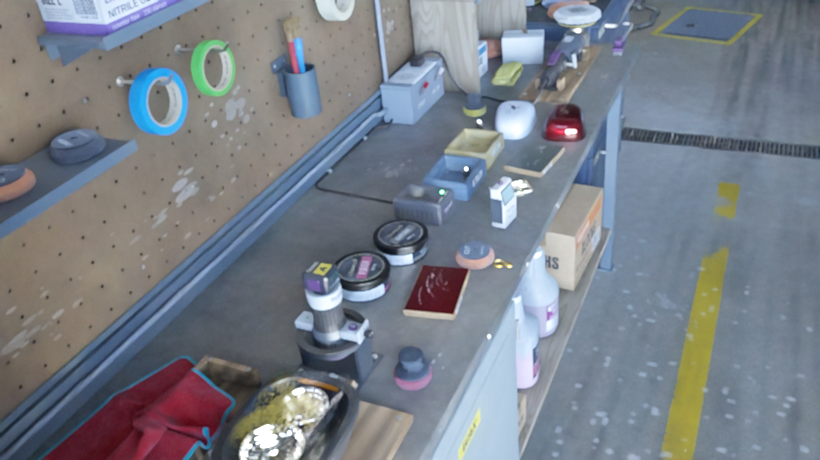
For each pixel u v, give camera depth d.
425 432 1.192
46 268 1.196
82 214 1.245
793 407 2.318
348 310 1.336
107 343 1.347
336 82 1.925
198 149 1.482
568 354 2.607
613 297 2.842
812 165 3.510
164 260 1.441
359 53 2.011
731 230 3.134
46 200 1.016
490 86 2.343
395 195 1.830
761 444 2.213
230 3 1.504
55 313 1.225
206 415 1.220
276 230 1.746
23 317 1.170
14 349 1.164
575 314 2.473
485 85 2.353
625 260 3.030
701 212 3.268
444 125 2.137
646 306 2.781
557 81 2.215
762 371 2.455
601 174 3.080
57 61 1.157
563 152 1.930
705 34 5.037
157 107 1.364
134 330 1.405
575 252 2.500
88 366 1.315
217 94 1.381
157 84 1.239
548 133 1.992
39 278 1.186
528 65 2.460
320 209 1.808
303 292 1.534
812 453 2.170
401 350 1.277
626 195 3.443
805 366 2.456
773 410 2.315
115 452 1.147
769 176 3.464
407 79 2.145
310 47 1.791
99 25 1.078
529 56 2.453
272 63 1.658
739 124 3.924
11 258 1.135
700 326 2.663
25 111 1.119
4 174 1.036
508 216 1.642
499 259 1.566
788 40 4.833
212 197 1.544
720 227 3.160
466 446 1.431
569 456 2.242
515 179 1.840
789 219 3.161
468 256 1.542
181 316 1.506
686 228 3.177
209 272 1.581
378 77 2.132
